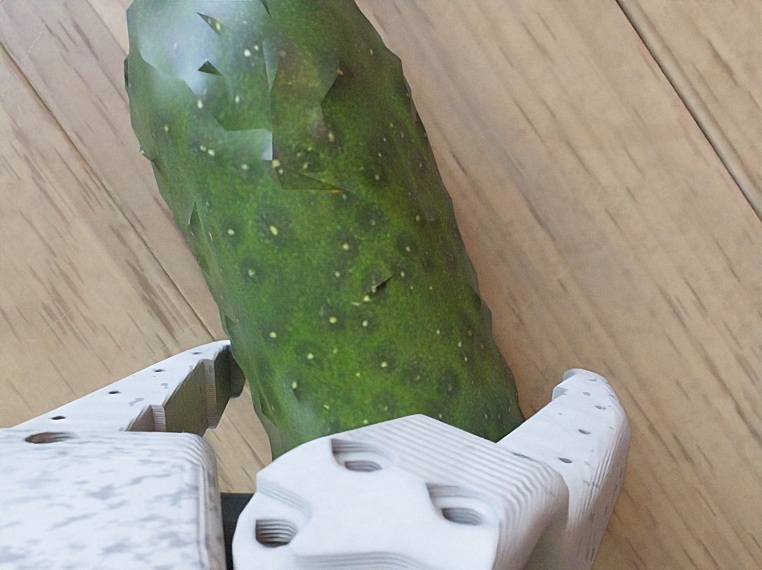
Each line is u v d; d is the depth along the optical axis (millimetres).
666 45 122
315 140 85
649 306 129
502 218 130
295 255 88
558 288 131
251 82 84
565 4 123
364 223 88
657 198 126
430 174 101
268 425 107
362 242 88
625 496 136
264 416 104
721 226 126
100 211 140
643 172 126
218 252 92
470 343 98
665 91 123
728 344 129
